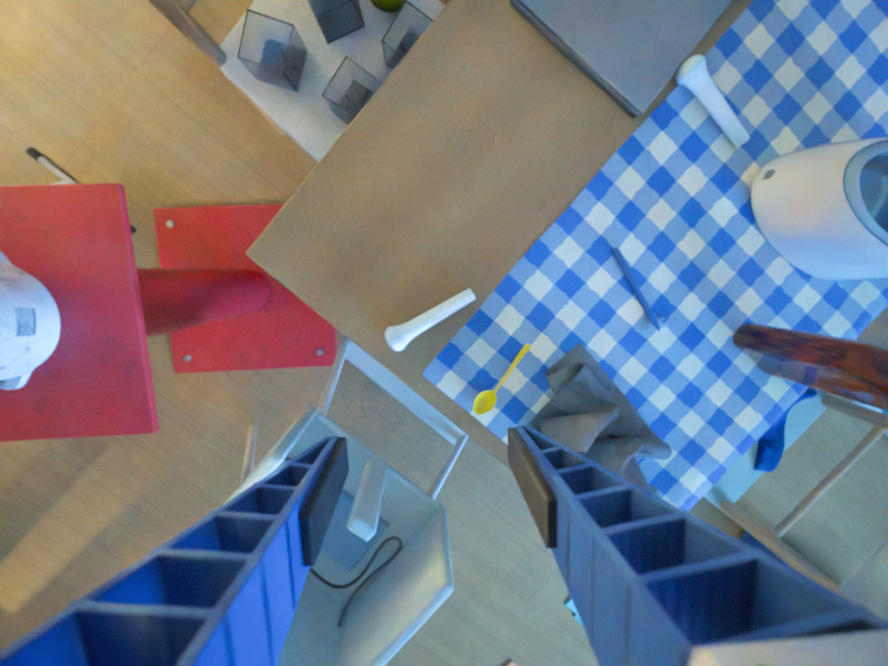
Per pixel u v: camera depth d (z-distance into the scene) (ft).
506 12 1.624
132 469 4.269
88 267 1.673
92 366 1.731
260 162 3.914
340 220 1.700
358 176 1.680
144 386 1.756
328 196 1.684
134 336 1.723
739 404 1.913
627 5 1.575
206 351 4.100
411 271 1.748
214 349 4.102
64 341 1.710
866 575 2.236
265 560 0.173
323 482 0.251
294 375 4.228
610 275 1.797
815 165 1.534
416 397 3.491
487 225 1.739
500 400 1.851
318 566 2.594
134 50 3.715
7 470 4.194
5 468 4.190
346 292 1.744
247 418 4.264
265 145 3.895
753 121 1.739
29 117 3.743
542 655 4.887
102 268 1.677
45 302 1.650
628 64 1.606
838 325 1.874
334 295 1.743
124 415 1.769
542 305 1.800
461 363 1.816
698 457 1.930
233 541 0.205
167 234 3.920
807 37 1.703
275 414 4.275
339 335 4.196
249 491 0.229
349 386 4.279
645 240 1.785
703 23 1.601
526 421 1.873
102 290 1.689
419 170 1.690
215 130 3.851
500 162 1.705
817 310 1.870
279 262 1.710
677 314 1.835
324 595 2.595
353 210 1.698
